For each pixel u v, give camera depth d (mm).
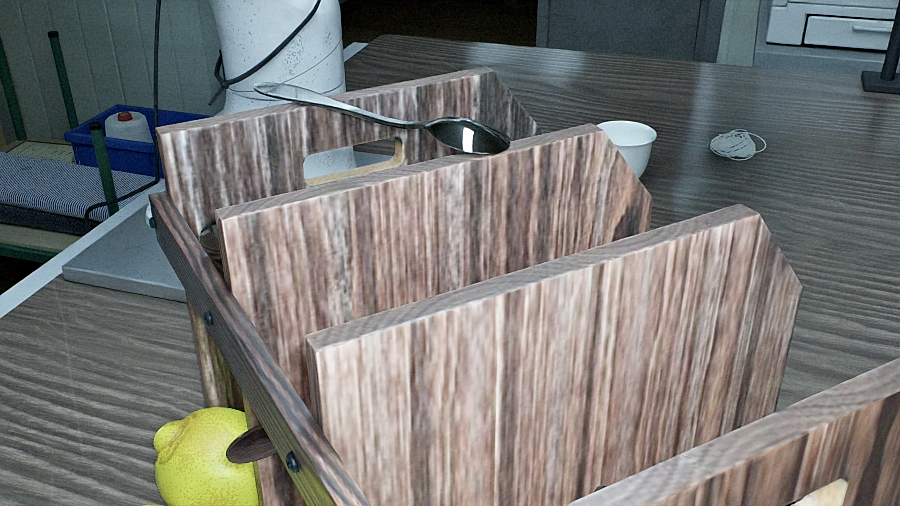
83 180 2156
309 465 309
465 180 441
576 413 387
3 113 2736
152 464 622
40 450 635
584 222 495
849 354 729
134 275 809
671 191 989
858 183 1004
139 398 684
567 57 1400
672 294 384
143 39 2450
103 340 750
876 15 1463
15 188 2121
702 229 376
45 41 2556
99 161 1884
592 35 3280
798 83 1290
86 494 598
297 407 331
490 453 371
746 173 1029
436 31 4240
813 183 1005
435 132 454
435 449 353
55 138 2720
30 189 2116
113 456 630
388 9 4583
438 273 459
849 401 279
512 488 388
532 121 586
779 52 1505
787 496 278
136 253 844
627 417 407
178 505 510
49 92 2641
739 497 264
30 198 2091
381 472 344
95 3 2442
